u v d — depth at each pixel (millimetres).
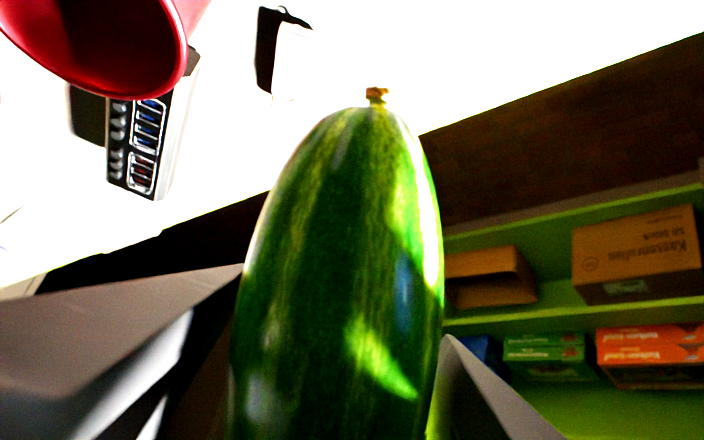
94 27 250
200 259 2846
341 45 285
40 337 56
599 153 1572
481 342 1717
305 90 319
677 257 1446
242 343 83
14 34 224
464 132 1631
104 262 3204
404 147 81
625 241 1574
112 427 75
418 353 81
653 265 1478
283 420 78
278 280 79
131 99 238
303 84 300
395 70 291
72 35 243
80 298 67
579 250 1660
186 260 2899
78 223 550
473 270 1901
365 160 78
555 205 1785
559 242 1809
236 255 2704
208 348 95
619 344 1453
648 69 1310
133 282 77
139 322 66
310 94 321
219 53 311
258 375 80
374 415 78
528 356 1604
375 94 84
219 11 286
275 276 79
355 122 80
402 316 78
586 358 1521
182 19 207
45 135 427
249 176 407
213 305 87
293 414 78
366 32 275
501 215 1912
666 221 1523
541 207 1818
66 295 66
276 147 370
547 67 266
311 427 77
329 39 284
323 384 76
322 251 76
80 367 53
